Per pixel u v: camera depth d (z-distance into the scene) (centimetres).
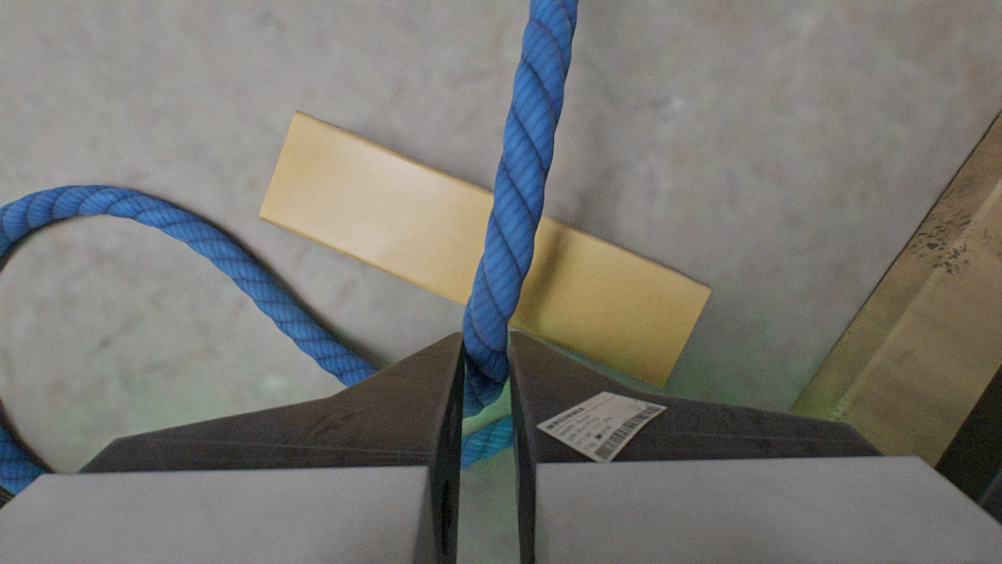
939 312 13.3
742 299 15.2
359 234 12.1
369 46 14.4
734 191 14.7
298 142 11.9
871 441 13.8
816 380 15.1
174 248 15.4
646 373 12.5
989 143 13.8
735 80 14.3
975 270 13.1
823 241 14.9
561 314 12.2
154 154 15.0
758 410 5.7
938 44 14.0
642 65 14.3
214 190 15.1
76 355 16.0
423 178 11.8
